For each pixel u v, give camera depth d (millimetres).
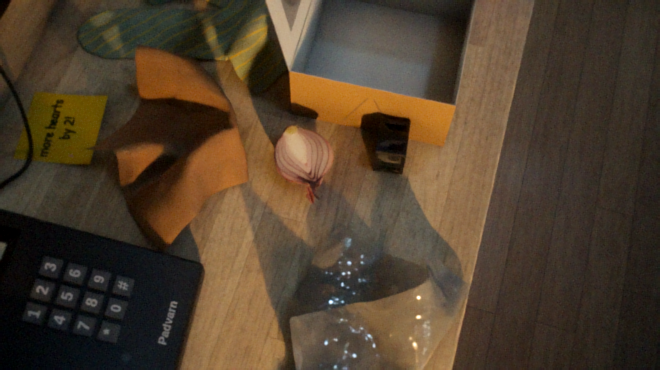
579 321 1612
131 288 654
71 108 769
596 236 1694
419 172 746
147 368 637
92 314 640
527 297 1632
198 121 751
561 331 1602
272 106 775
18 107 717
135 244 710
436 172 746
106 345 634
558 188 1742
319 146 726
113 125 763
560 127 1810
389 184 740
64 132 757
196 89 729
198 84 728
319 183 719
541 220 1708
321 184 739
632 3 1968
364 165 748
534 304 1626
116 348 636
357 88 703
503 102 781
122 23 806
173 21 810
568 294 1636
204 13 820
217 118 737
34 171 740
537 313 1618
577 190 1741
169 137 752
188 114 755
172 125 759
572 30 1929
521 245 1682
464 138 763
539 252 1676
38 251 646
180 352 651
